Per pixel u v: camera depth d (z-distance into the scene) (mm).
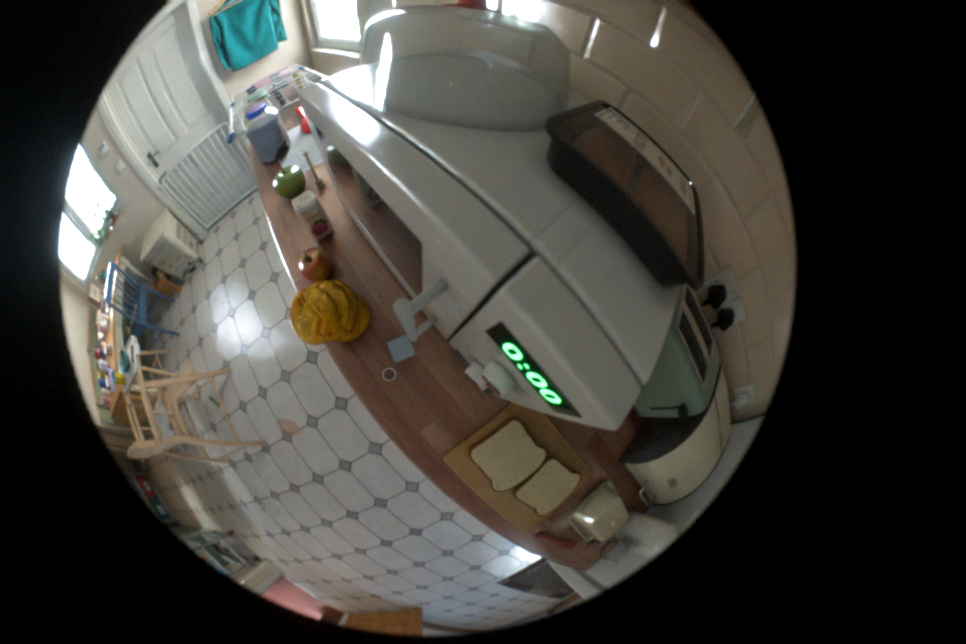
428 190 132
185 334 1098
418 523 725
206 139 1007
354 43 724
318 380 1096
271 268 1377
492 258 114
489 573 436
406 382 323
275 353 1139
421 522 730
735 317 127
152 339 998
